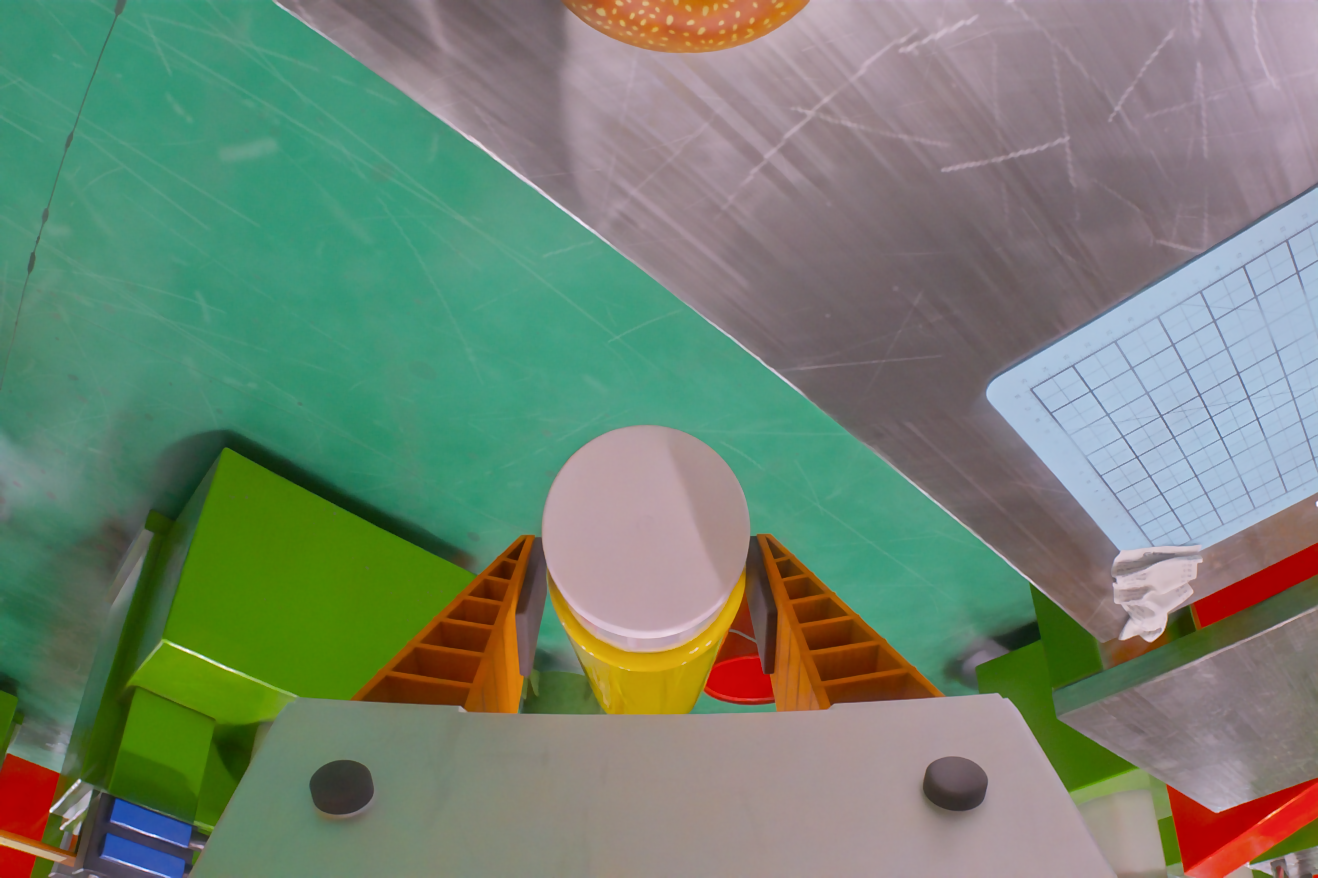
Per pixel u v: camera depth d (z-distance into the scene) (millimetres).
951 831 69
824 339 407
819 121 318
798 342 409
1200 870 1469
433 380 1616
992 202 343
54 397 1651
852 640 141
